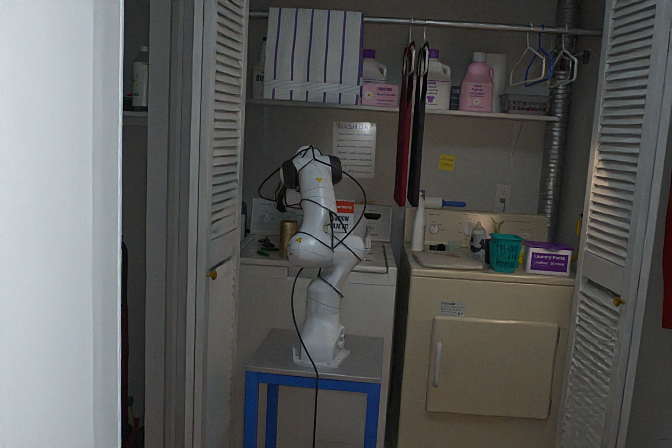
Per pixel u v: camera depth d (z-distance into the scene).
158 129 2.245
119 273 0.391
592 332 2.201
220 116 2.070
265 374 1.901
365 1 3.104
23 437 0.184
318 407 2.581
